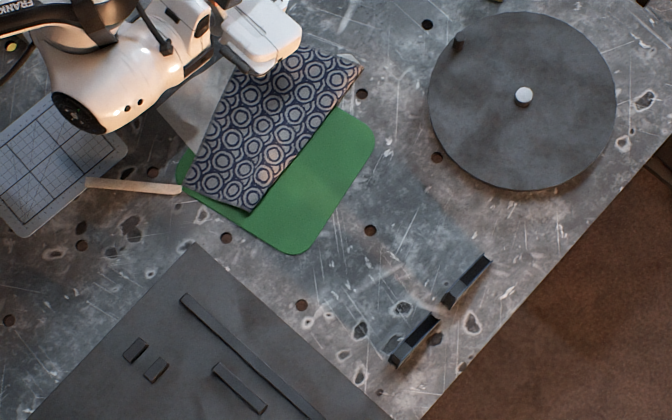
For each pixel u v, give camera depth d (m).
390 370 1.465
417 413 1.453
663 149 2.281
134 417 1.445
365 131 1.527
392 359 1.445
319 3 1.567
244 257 1.495
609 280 2.348
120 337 1.465
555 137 1.485
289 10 1.565
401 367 1.465
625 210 2.379
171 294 1.477
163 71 1.336
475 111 1.492
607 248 2.362
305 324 1.477
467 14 1.564
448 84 1.500
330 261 1.494
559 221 1.504
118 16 1.247
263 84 1.536
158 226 1.503
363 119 1.533
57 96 1.302
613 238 2.366
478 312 1.480
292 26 1.403
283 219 1.502
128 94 1.308
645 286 2.346
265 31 1.393
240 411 1.446
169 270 1.483
